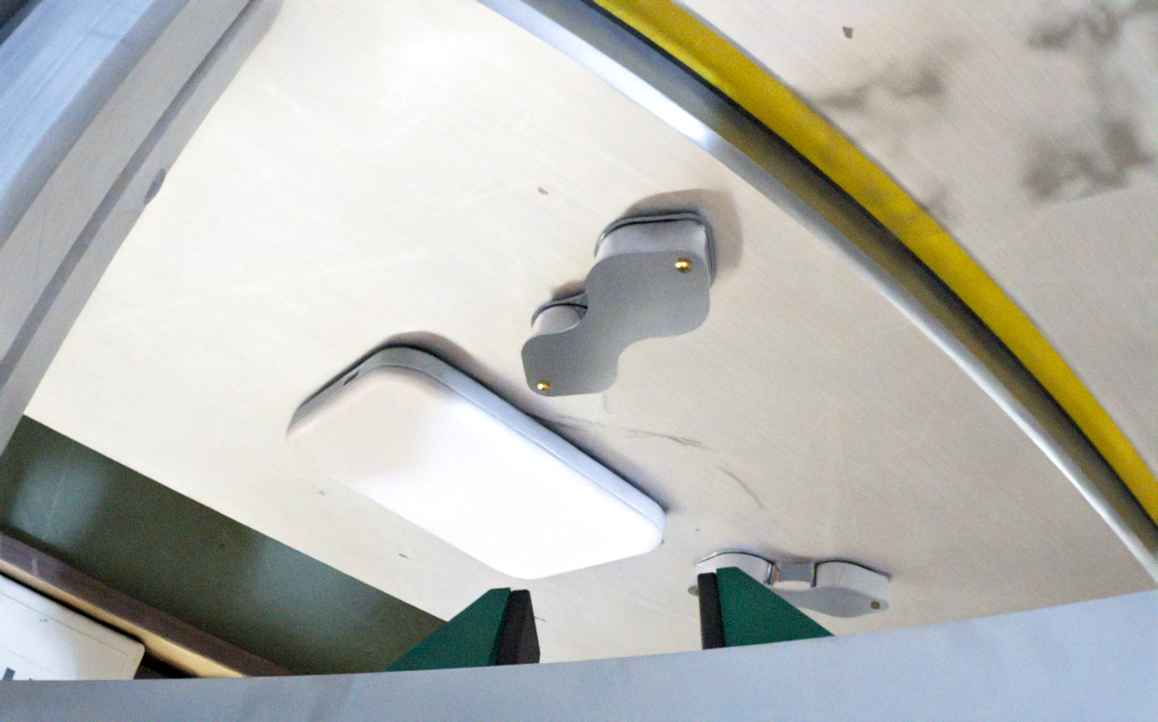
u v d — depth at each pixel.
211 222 0.227
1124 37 0.094
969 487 0.213
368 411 0.264
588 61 0.150
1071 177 0.123
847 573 0.266
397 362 0.246
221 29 0.099
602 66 0.150
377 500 0.317
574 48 0.149
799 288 0.179
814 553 0.273
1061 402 0.187
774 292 0.183
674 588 0.330
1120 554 0.207
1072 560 0.220
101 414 0.361
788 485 0.245
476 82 0.162
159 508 0.782
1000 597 0.253
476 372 0.251
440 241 0.207
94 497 0.762
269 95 0.181
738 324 0.197
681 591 0.330
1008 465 0.199
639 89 0.152
